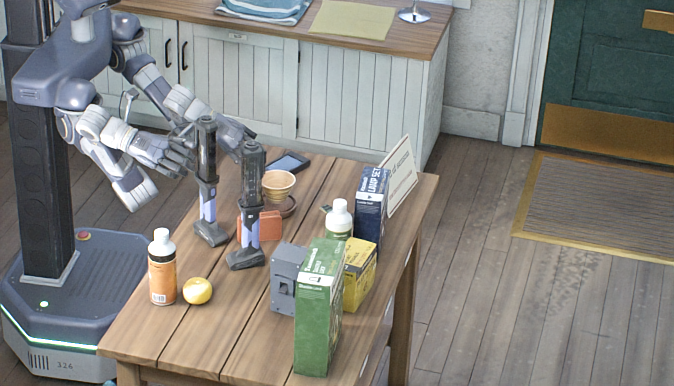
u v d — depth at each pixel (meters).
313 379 3.095
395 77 4.996
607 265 4.781
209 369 3.109
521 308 4.550
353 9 5.146
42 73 3.583
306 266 3.015
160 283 3.258
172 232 4.835
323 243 3.093
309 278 2.978
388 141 5.144
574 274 4.727
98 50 3.736
